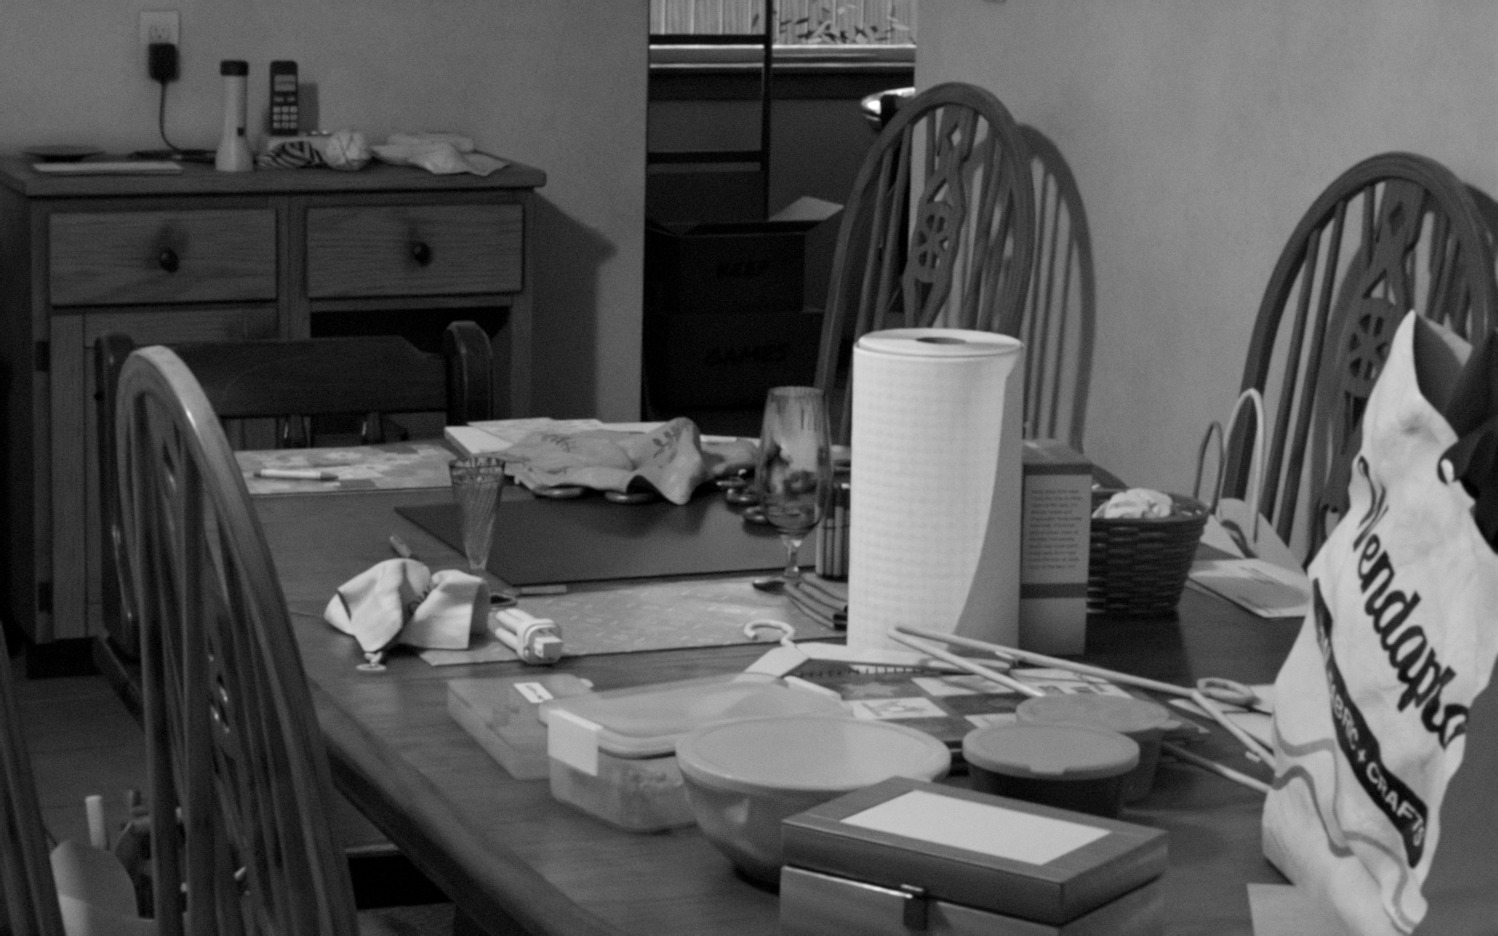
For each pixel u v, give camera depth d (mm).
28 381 5745
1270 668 2982
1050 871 2065
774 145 9275
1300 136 4130
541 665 2932
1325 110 4076
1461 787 2099
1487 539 2074
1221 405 4329
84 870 3004
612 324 6497
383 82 6247
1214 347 4339
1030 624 3002
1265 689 2863
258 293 5807
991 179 4558
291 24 6165
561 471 3697
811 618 3121
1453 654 2113
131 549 2434
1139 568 3150
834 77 9290
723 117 9206
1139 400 4522
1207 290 4348
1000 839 2131
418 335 6337
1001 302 4876
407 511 3544
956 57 4971
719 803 2311
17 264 5787
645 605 3156
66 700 5751
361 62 6225
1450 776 2091
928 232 4679
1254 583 3310
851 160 9367
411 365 4262
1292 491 3920
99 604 5804
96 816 3097
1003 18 4829
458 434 3944
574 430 3970
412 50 6256
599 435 3882
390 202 5886
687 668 2933
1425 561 2177
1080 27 4623
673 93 9126
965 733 2643
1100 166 4590
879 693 2759
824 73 9246
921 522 2871
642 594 3201
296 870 2134
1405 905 2154
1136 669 2967
